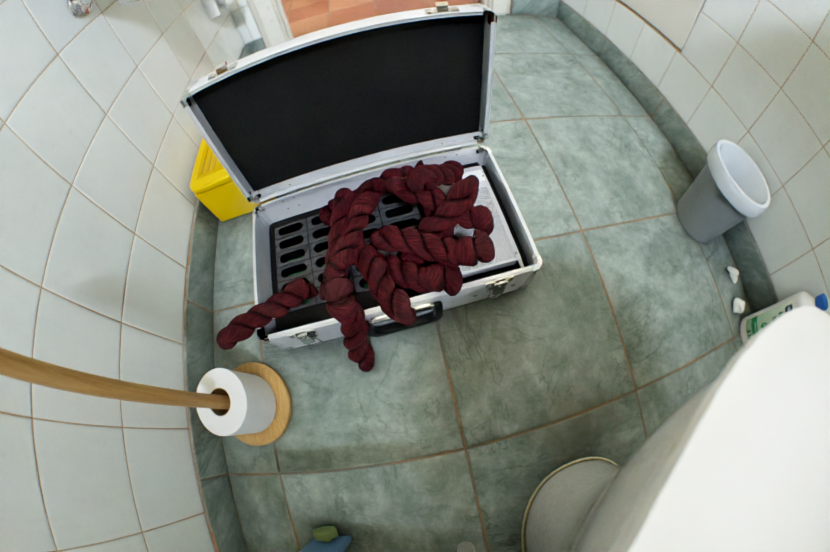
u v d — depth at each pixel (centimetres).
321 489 46.3
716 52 40.1
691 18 41.2
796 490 5.7
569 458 46.1
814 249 30.4
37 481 10.5
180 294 49.2
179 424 39.9
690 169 64.8
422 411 50.7
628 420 47.3
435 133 55.1
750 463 7.4
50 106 17.0
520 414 49.6
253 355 55.1
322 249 60.1
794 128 28.0
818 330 8.9
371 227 58.3
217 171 54.1
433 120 52.3
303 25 101.6
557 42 87.8
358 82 42.1
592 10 75.7
